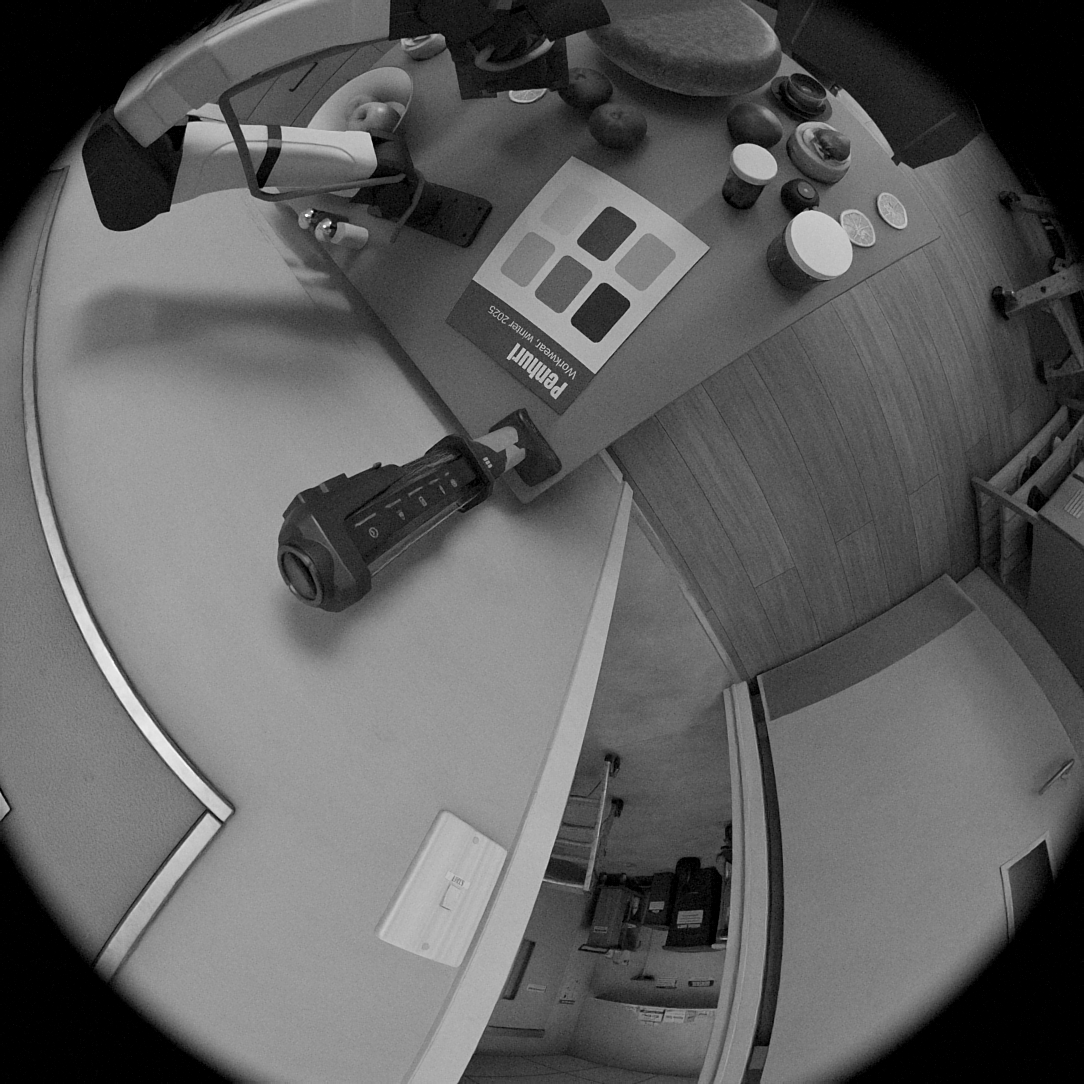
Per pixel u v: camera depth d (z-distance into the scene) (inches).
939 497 30.72
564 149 10.41
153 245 6.11
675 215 10.90
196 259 8.42
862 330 27.52
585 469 35.48
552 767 12.73
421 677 10.96
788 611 46.33
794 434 36.54
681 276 12.03
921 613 33.83
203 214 8.81
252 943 2.74
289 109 15.83
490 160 11.36
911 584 37.11
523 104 9.27
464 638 13.30
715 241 10.95
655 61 4.94
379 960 4.47
